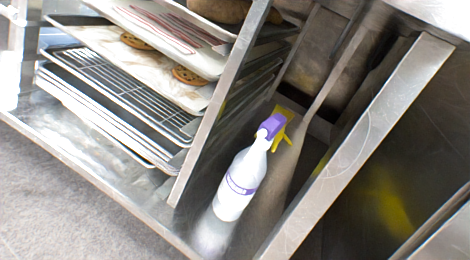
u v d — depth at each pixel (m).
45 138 0.478
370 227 0.414
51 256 0.448
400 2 0.193
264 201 0.577
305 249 0.679
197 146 0.412
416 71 0.250
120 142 0.540
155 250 0.518
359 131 0.282
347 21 1.141
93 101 0.489
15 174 0.536
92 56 0.595
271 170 0.688
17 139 0.601
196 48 0.517
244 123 0.843
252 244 0.472
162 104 0.551
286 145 0.840
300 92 1.290
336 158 0.298
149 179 0.494
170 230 0.428
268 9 0.337
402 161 0.430
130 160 0.513
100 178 0.454
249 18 0.333
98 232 0.505
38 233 0.468
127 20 0.480
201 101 0.487
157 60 0.556
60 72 0.552
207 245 0.433
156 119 0.498
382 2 0.202
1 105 0.503
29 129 0.482
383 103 0.267
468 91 0.368
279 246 0.356
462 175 0.296
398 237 0.341
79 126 0.533
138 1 0.625
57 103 0.563
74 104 0.506
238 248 0.453
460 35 0.186
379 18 0.343
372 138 0.279
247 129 0.819
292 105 1.314
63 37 0.631
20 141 0.600
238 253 0.445
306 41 1.221
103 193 0.572
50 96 0.572
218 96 0.376
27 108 0.520
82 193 0.554
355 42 0.946
